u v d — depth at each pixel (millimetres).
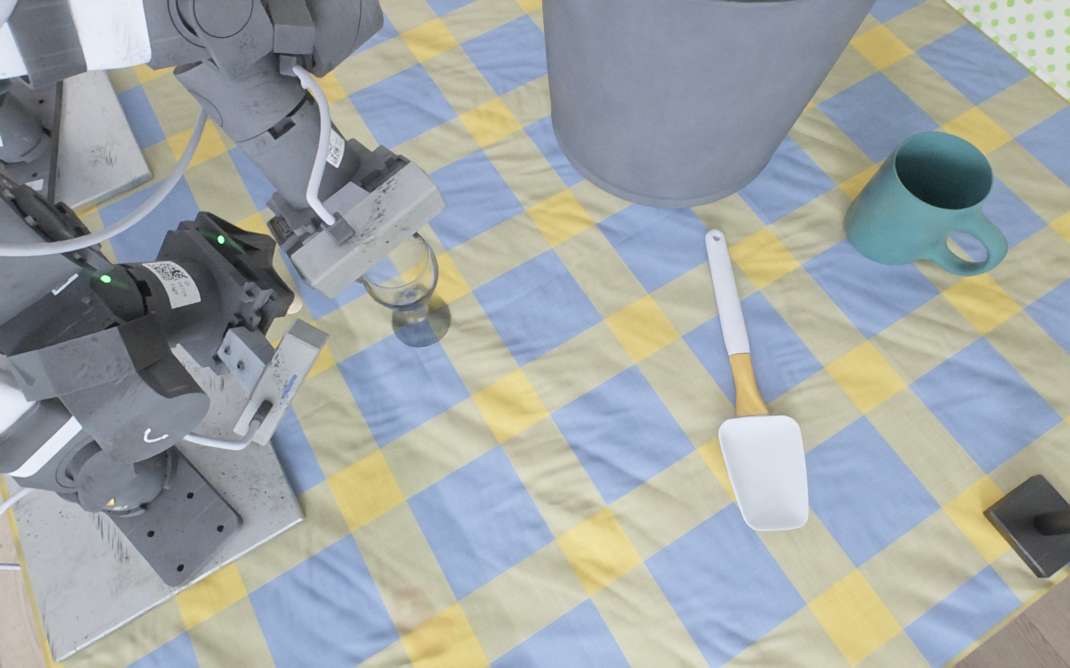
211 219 466
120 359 321
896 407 563
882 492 535
